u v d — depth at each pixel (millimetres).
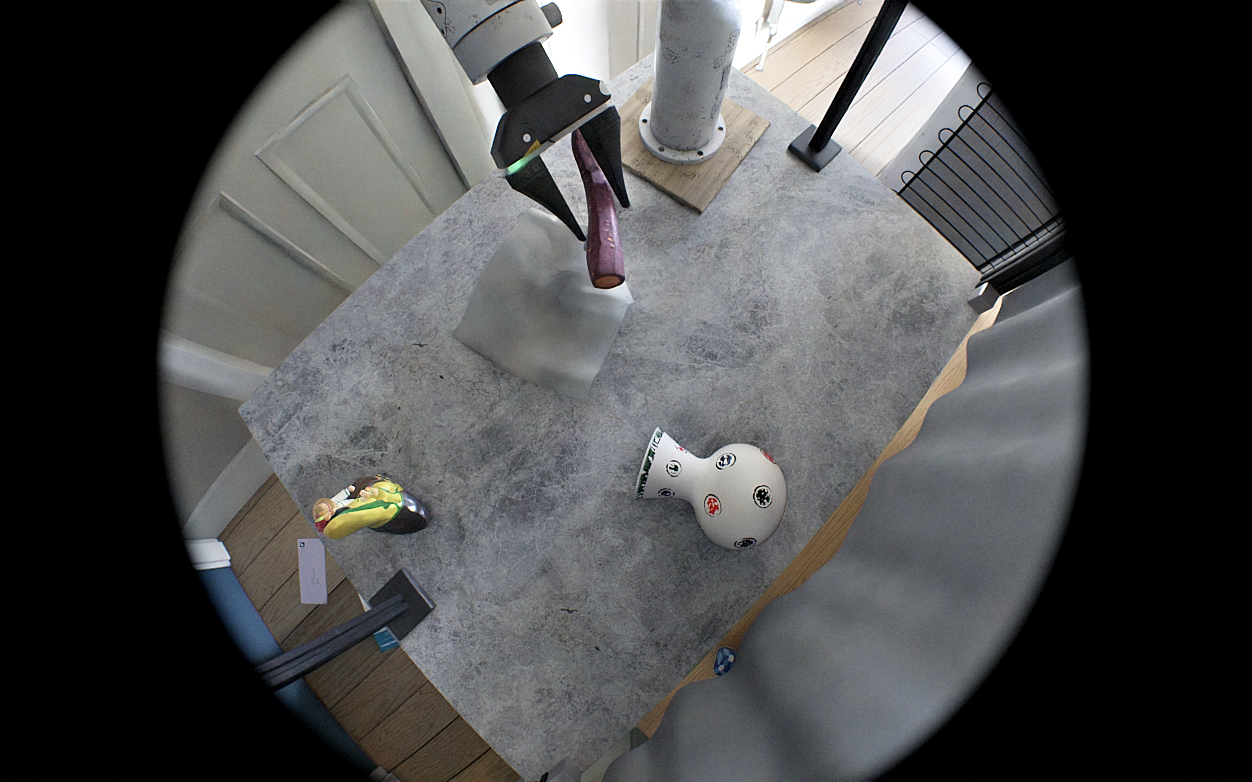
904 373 506
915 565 333
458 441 491
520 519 472
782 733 291
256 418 496
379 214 1003
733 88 598
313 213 854
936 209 1054
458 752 1140
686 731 359
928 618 276
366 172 886
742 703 371
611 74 1229
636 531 469
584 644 444
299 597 1235
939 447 420
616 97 594
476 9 245
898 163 1060
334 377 507
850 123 1607
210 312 798
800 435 491
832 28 1735
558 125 312
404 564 461
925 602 293
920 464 407
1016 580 223
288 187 762
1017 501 261
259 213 748
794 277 533
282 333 1015
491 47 261
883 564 375
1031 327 400
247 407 499
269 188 729
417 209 1089
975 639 223
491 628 447
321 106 690
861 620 335
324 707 1146
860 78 431
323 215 871
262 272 850
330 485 479
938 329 518
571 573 460
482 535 469
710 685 421
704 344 514
